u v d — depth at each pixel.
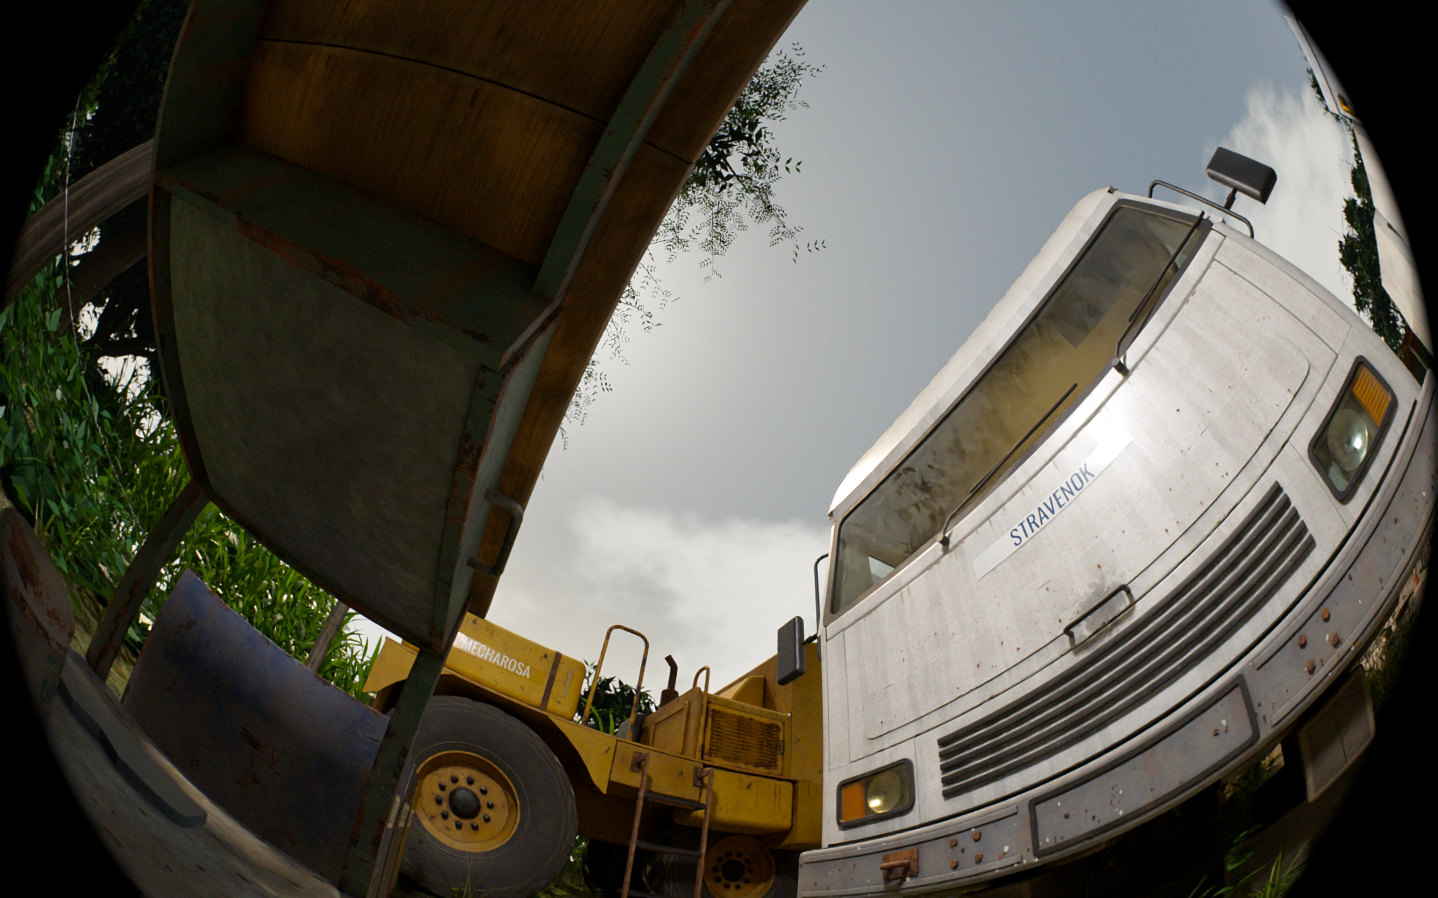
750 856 2.847
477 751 2.155
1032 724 0.840
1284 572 0.378
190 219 0.209
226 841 0.144
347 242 0.264
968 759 0.949
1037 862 0.552
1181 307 0.837
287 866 0.212
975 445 2.164
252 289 0.261
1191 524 0.673
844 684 1.577
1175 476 0.757
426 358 0.295
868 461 2.485
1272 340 0.507
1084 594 0.900
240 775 0.333
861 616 1.700
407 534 0.418
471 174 0.319
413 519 0.402
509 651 2.669
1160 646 0.628
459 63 0.257
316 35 0.206
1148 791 0.439
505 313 0.305
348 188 0.309
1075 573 0.955
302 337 0.289
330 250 0.249
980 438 2.137
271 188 0.250
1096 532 0.945
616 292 0.379
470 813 1.909
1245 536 0.515
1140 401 0.931
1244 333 0.604
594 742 2.494
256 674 0.471
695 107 0.285
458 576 0.470
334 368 0.305
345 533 0.440
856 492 2.406
